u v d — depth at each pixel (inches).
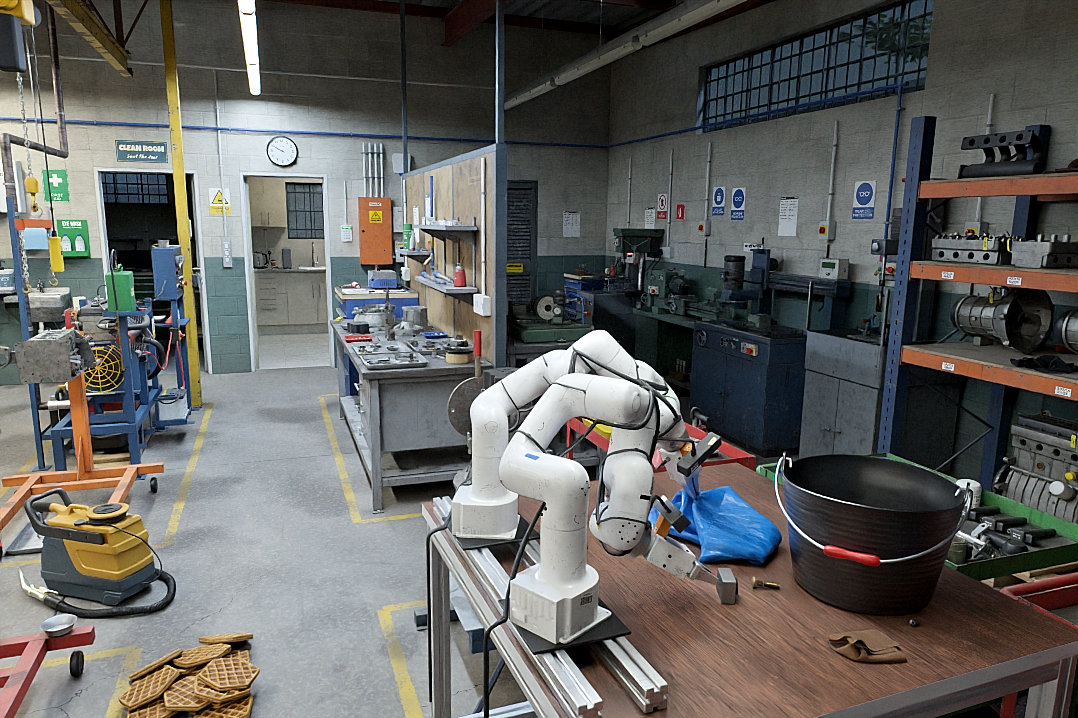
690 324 239.18
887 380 149.24
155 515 157.99
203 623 116.13
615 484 52.83
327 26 291.99
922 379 151.29
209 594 125.09
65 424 176.71
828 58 210.45
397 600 123.80
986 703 69.29
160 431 219.92
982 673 48.55
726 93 258.08
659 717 43.30
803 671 47.91
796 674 47.58
